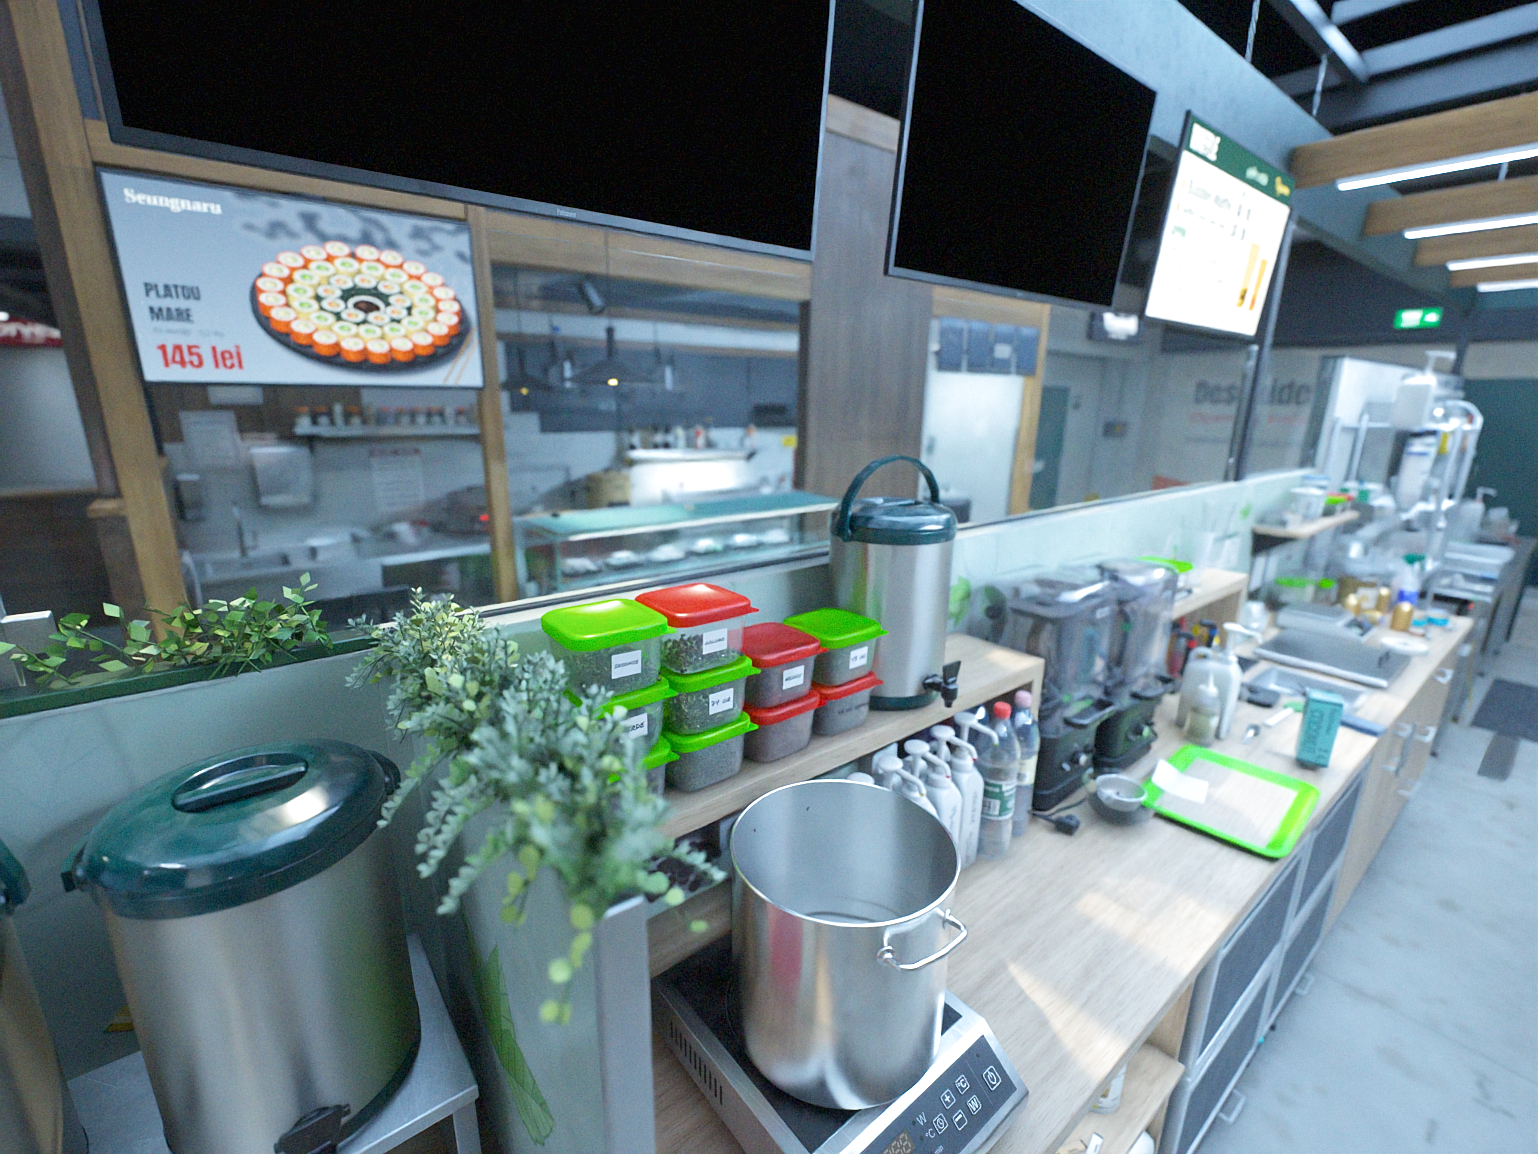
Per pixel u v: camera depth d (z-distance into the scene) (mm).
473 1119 785
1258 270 2359
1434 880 2700
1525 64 4782
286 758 705
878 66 5394
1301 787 1683
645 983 467
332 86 728
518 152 856
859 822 1016
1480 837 2971
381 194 2166
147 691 739
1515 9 4685
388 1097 713
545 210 896
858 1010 762
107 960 766
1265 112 2270
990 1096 869
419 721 569
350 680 791
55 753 703
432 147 799
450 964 965
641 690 885
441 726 585
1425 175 5965
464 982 893
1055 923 1256
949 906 801
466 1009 915
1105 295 1798
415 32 758
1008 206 1457
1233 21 4910
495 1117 865
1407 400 3151
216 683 774
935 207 1326
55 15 1674
